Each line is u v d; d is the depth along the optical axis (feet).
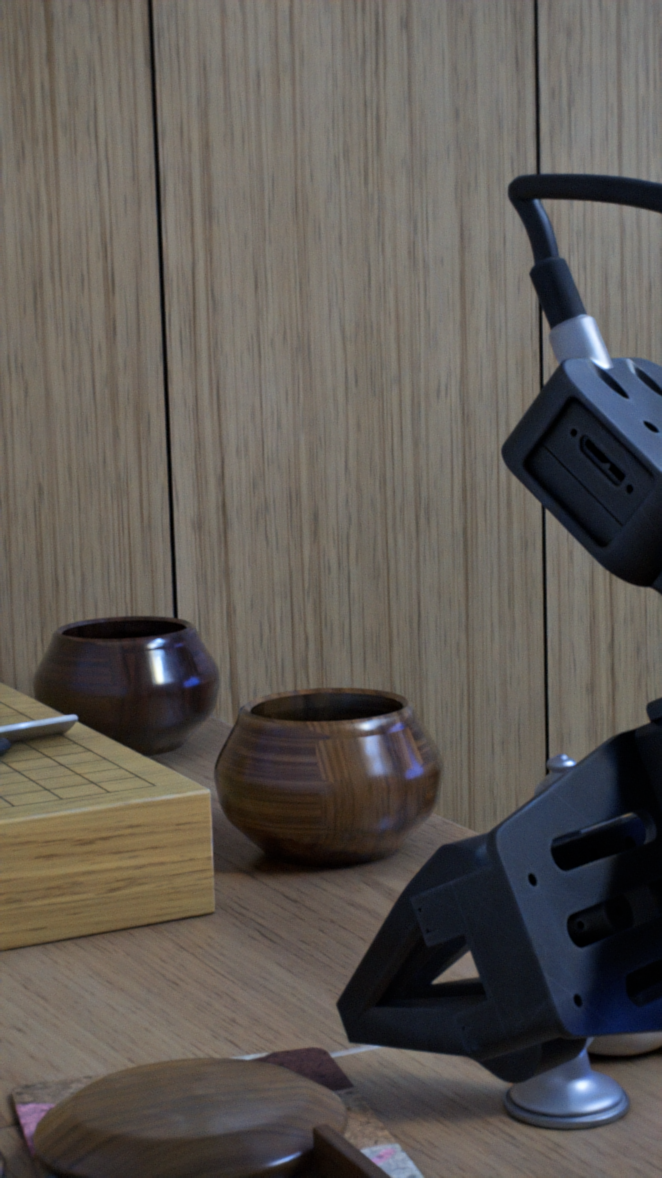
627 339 5.660
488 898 1.364
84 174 4.933
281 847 3.696
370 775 3.631
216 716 5.251
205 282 5.100
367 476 5.359
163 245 5.041
